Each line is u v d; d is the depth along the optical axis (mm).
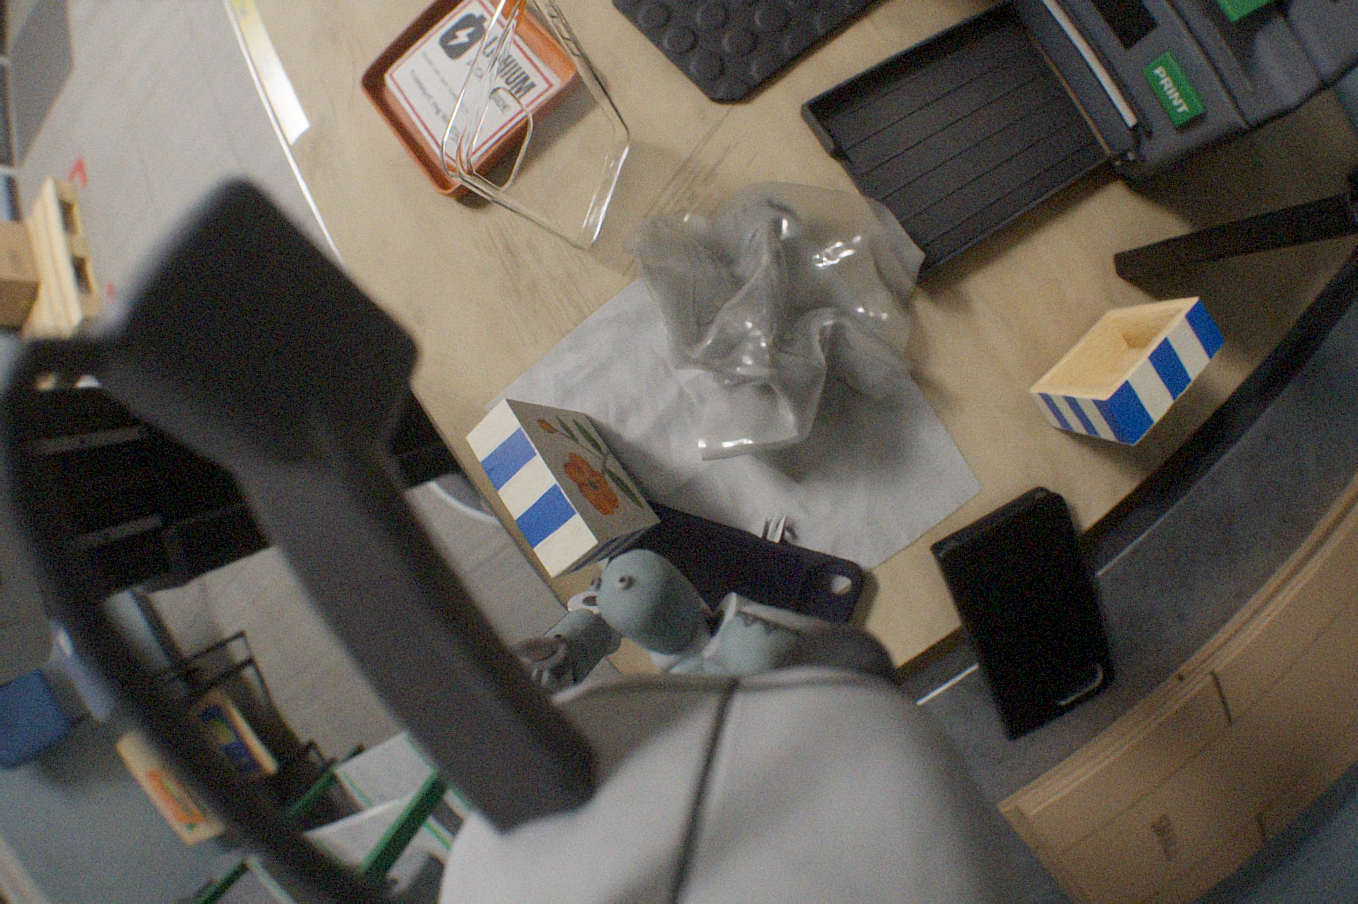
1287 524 277
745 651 80
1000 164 281
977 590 283
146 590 339
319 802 1398
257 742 1203
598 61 300
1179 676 284
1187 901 272
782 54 286
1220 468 281
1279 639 257
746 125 295
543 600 1255
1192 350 205
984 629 284
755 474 305
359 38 311
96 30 1319
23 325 1286
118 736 1013
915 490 299
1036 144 278
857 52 287
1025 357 290
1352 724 251
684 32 290
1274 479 277
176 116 1286
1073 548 277
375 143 314
